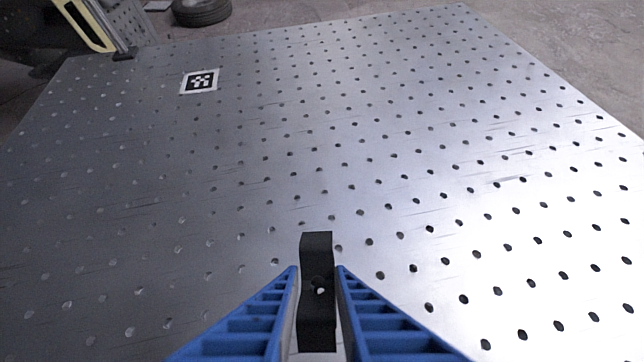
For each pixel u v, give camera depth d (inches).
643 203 15.76
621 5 91.57
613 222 15.14
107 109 23.70
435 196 16.73
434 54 26.58
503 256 14.29
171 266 14.82
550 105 21.27
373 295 4.31
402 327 3.53
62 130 22.27
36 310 13.76
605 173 17.16
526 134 19.52
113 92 25.24
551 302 12.86
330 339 4.73
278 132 20.89
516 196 16.45
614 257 13.99
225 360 2.70
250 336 3.12
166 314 13.35
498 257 14.27
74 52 61.35
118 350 12.51
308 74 25.51
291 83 24.76
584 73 69.66
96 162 19.87
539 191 16.59
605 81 67.28
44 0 41.11
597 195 16.53
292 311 4.41
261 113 22.37
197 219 16.54
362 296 4.40
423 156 18.73
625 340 11.82
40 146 21.21
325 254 5.51
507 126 20.10
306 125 21.22
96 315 13.48
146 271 14.72
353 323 3.39
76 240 16.07
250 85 24.87
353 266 14.35
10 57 51.67
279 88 24.37
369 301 4.04
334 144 19.83
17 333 13.15
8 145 21.46
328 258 5.53
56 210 17.45
